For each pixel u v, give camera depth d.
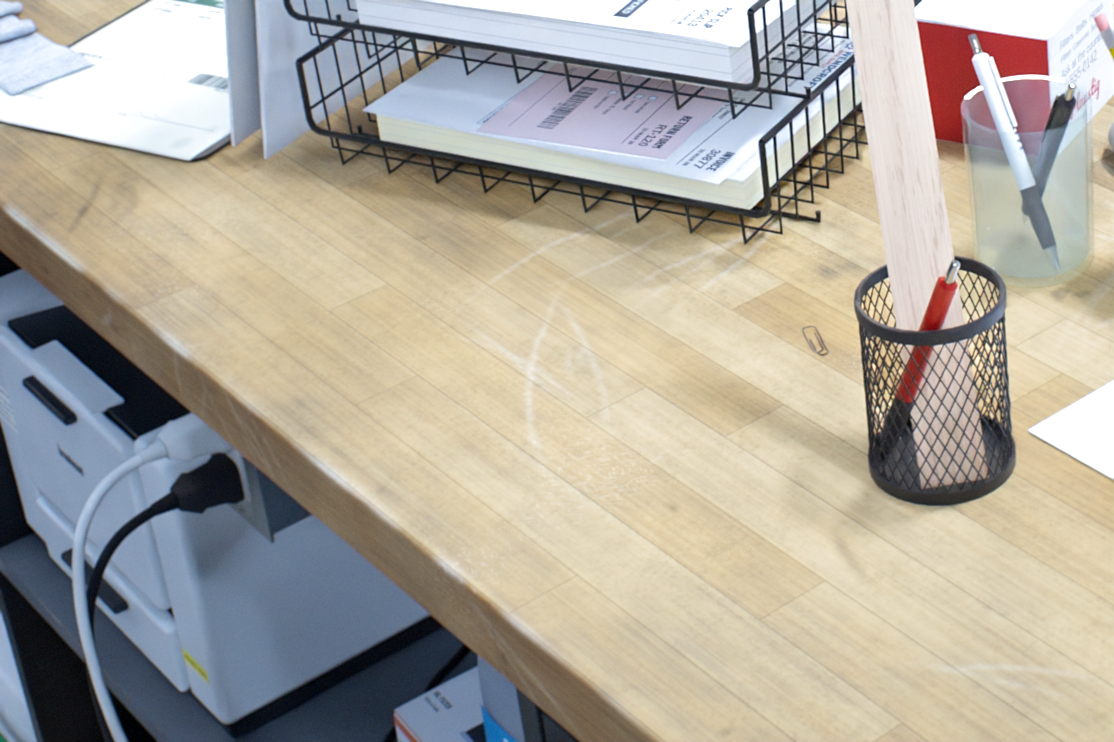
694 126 1.543
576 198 1.545
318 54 1.651
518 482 1.269
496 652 1.193
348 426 1.330
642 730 1.090
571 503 1.248
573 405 1.330
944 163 1.545
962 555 1.181
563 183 1.565
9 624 2.077
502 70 1.645
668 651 1.135
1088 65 1.564
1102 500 1.212
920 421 1.227
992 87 1.404
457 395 1.349
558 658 1.139
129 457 1.739
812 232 1.480
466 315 1.426
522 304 1.432
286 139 1.646
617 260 1.470
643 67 1.475
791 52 1.632
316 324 1.432
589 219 1.519
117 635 1.927
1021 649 1.115
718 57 1.444
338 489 1.289
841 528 1.209
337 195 1.577
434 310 1.435
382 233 1.525
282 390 1.369
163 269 1.508
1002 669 1.104
